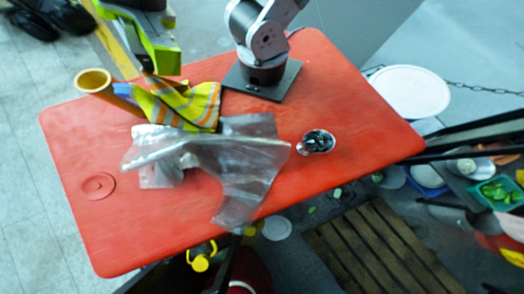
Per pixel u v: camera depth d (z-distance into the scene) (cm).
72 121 35.1
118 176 32.3
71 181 32.0
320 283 75.5
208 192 31.6
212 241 54.0
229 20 23.4
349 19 85.1
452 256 78.4
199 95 35.8
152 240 29.5
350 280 73.3
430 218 82.6
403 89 63.0
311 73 38.4
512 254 67.0
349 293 72.1
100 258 28.8
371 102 36.5
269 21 21.4
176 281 55.0
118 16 15.1
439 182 84.1
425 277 73.7
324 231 78.2
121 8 14.0
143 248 29.2
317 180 32.2
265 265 77.2
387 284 72.9
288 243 79.6
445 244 79.7
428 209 82.4
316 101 36.5
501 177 59.5
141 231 29.9
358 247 76.6
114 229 29.9
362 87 37.5
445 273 74.1
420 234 80.8
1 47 151.3
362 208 80.8
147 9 14.9
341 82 37.8
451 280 73.4
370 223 79.4
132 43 16.3
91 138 34.2
